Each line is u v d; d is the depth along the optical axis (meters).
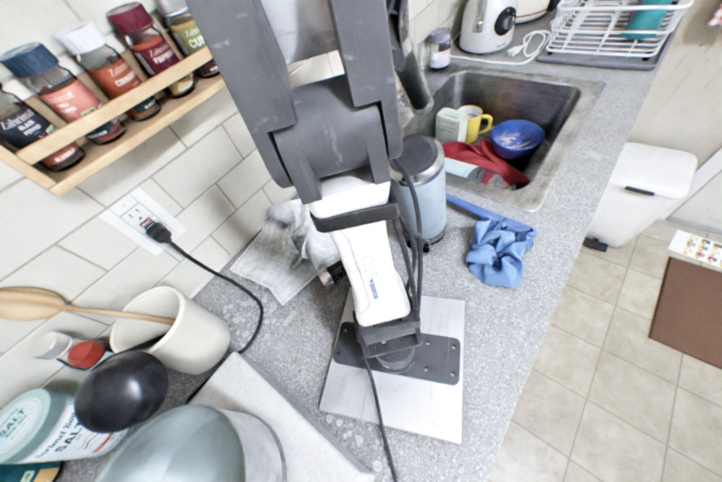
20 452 0.372
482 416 0.413
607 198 1.274
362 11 0.139
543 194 0.605
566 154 0.657
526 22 1.045
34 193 0.375
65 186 0.344
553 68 0.859
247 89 0.154
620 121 0.690
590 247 1.479
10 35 0.316
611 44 0.865
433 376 0.433
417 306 0.319
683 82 1.101
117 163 0.427
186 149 0.495
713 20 0.916
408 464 0.397
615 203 1.270
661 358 1.170
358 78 0.158
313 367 0.493
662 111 1.190
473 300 0.509
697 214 1.391
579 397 1.141
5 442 0.379
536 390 1.177
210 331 0.494
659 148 1.237
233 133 0.549
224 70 0.147
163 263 0.543
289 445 0.369
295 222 0.669
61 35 0.313
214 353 0.508
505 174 0.859
